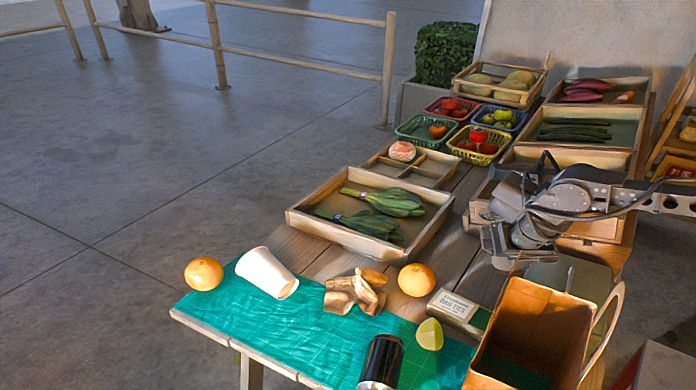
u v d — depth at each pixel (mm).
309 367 822
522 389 794
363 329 899
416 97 2933
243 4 3259
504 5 2125
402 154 1433
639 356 942
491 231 789
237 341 868
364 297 947
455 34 2707
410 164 1466
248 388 1142
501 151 1456
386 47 2891
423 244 1100
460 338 887
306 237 1142
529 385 801
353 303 908
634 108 1501
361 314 931
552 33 2101
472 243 1137
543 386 800
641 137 1414
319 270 1041
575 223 1009
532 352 824
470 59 2683
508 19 2154
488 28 2208
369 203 1261
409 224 1183
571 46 2098
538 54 2199
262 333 884
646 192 582
